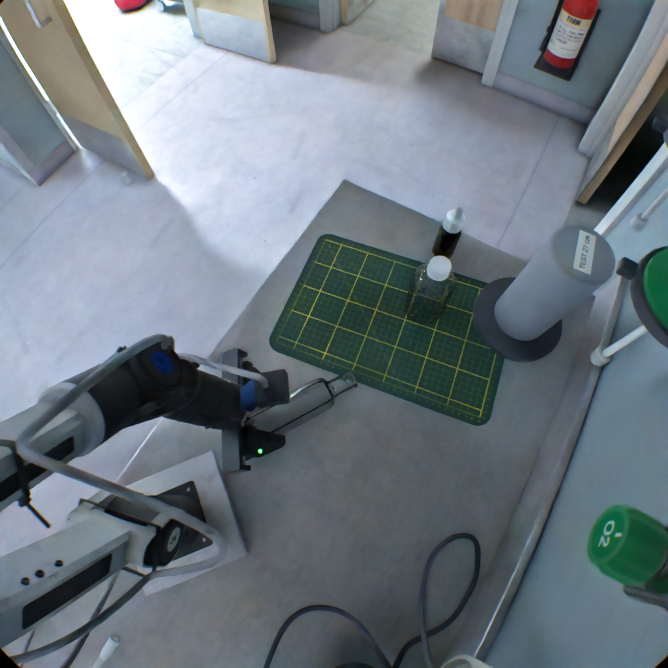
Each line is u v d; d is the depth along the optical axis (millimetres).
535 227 1780
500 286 646
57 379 1538
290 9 2429
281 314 652
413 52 2335
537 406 584
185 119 2131
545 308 511
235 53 2377
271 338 635
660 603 118
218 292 1680
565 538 392
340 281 674
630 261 239
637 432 368
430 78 2225
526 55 1942
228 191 1904
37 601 233
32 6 1103
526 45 1899
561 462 475
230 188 1911
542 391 593
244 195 1891
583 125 2060
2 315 1665
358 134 2040
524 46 1909
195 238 1797
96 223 1853
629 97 1603
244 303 1656
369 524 526
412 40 2391
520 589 419
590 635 270
